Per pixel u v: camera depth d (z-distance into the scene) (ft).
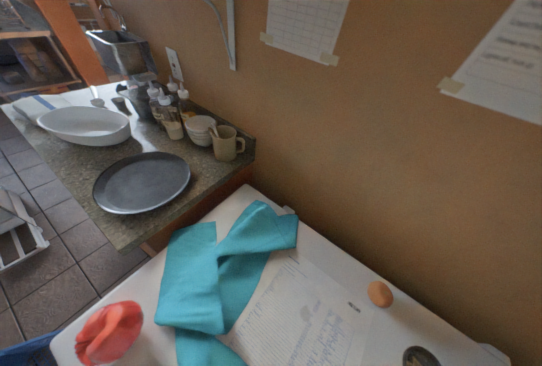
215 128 2.131
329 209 2.260
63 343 1.195
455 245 1.551
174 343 1.264
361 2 1.057
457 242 1.526
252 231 1.837
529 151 0.996
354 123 1.476
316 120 1.666
